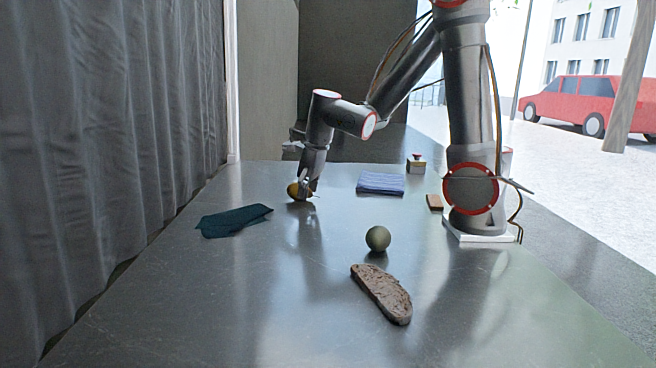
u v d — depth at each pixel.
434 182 1.395
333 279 0.719
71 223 0.575
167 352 0.516
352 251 0.835
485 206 0.751
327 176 1.421
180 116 1.010
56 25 0.513
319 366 0.504
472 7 0.694
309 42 8.025
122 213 0.732
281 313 0.612
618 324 1.726
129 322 0.573
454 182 0.775
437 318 0.613
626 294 1.977
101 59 0.642
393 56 8.143
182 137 1.029
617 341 0.566
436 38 0.884
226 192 1.196
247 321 0.589
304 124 7.842
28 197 0.478
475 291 0.694
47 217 0.504
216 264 0.757
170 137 0.978
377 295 0.650
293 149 1.080
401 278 0.731
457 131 0.766
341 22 7.922
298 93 8.328
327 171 1.492
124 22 0.727
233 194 1.180
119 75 0.686
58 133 0.537
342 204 1.128
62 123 0.541
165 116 0.912
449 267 0.779
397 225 0.987
